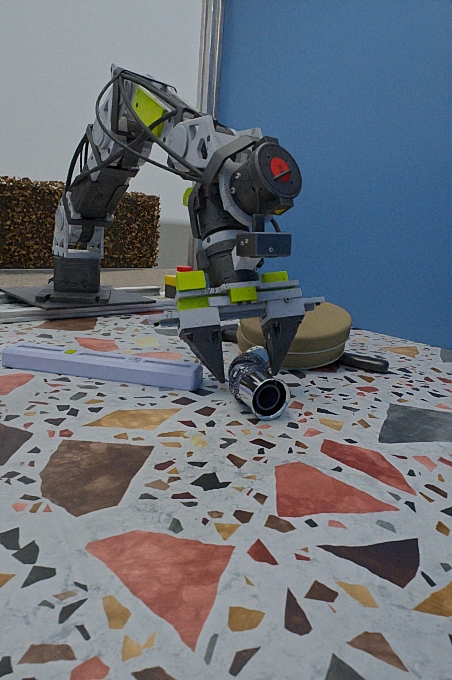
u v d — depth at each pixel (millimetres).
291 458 395
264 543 286
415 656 217
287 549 282
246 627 225
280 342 528
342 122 941
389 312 914
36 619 220
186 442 408
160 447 396
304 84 995
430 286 852
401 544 295
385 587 258
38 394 489
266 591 248
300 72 999
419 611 243
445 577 269
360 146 919
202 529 294
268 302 523
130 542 277
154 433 421
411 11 824
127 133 700
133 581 248
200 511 312
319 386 585
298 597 246
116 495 323
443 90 800
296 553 279
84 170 782
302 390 565
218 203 520
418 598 252
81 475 344
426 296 859
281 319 525
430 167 829
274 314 522
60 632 215
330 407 517
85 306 851
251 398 454
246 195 482
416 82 831
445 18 786
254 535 292
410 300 881
